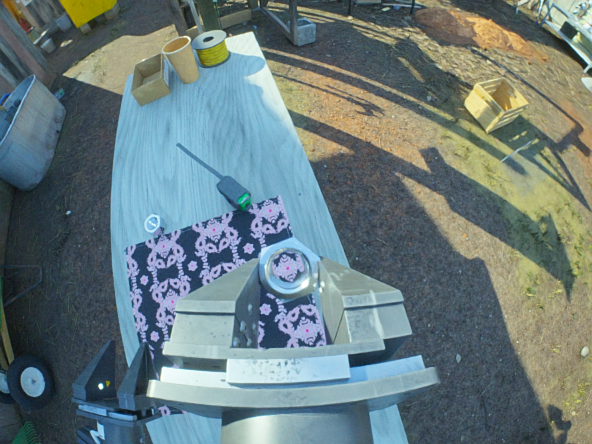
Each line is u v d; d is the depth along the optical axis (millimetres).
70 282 1282
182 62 587
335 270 135
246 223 503
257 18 2245
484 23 2154
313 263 165
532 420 849
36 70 1869
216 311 88
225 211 515
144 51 2176
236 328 90
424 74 1838
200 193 532
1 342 1021
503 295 1183
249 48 723
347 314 89
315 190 525
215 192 531
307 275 166
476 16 2479
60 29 3271
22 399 692
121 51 2263
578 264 1164
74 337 1154
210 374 72
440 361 1089
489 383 1004
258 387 70
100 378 231
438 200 1413
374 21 2176
